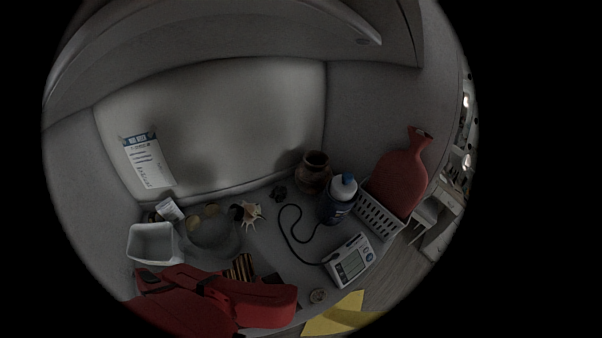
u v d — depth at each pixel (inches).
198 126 13.57
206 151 14.95
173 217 12.72
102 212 4.45
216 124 14.30
